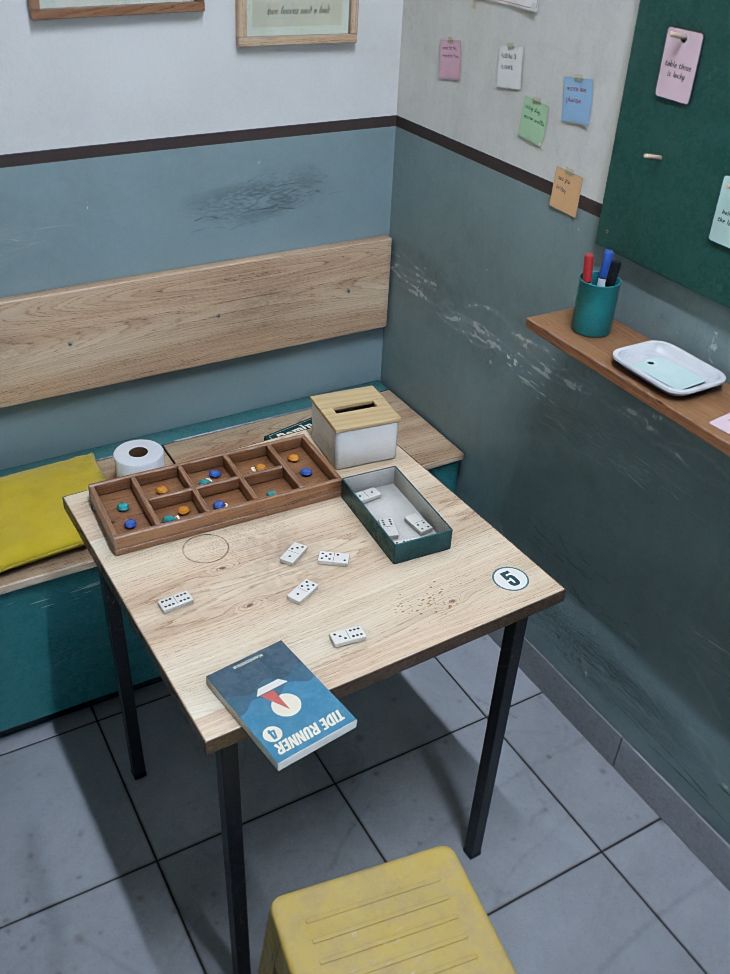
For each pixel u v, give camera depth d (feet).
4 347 6.295
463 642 4.382
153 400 7.225
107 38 5.689
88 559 6.044
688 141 4.624
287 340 7.431
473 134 6.215
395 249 7.482
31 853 5.883
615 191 5.150
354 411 5.433
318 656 4.181
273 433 7.250
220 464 5.342
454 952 3.966
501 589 4.610
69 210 6.133
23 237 6.075
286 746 3.694
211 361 7.179
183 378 7.257
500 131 5.962
